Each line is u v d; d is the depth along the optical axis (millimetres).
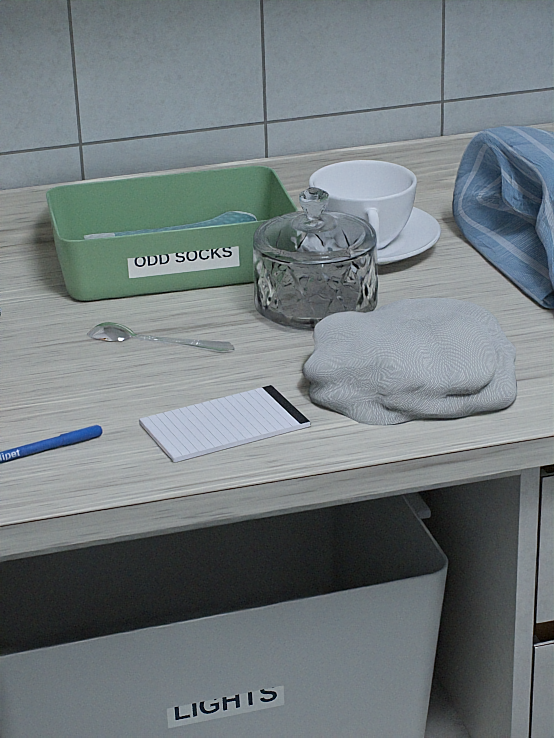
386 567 1855
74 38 1862
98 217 1912
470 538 1744
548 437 1546
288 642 1658
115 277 1793
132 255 1784
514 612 1651
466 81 1999
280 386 1636
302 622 1650
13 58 1855
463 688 1836
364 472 1513
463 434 1550
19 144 1896
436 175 2030
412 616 1685
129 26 1872
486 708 1772
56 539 1463
